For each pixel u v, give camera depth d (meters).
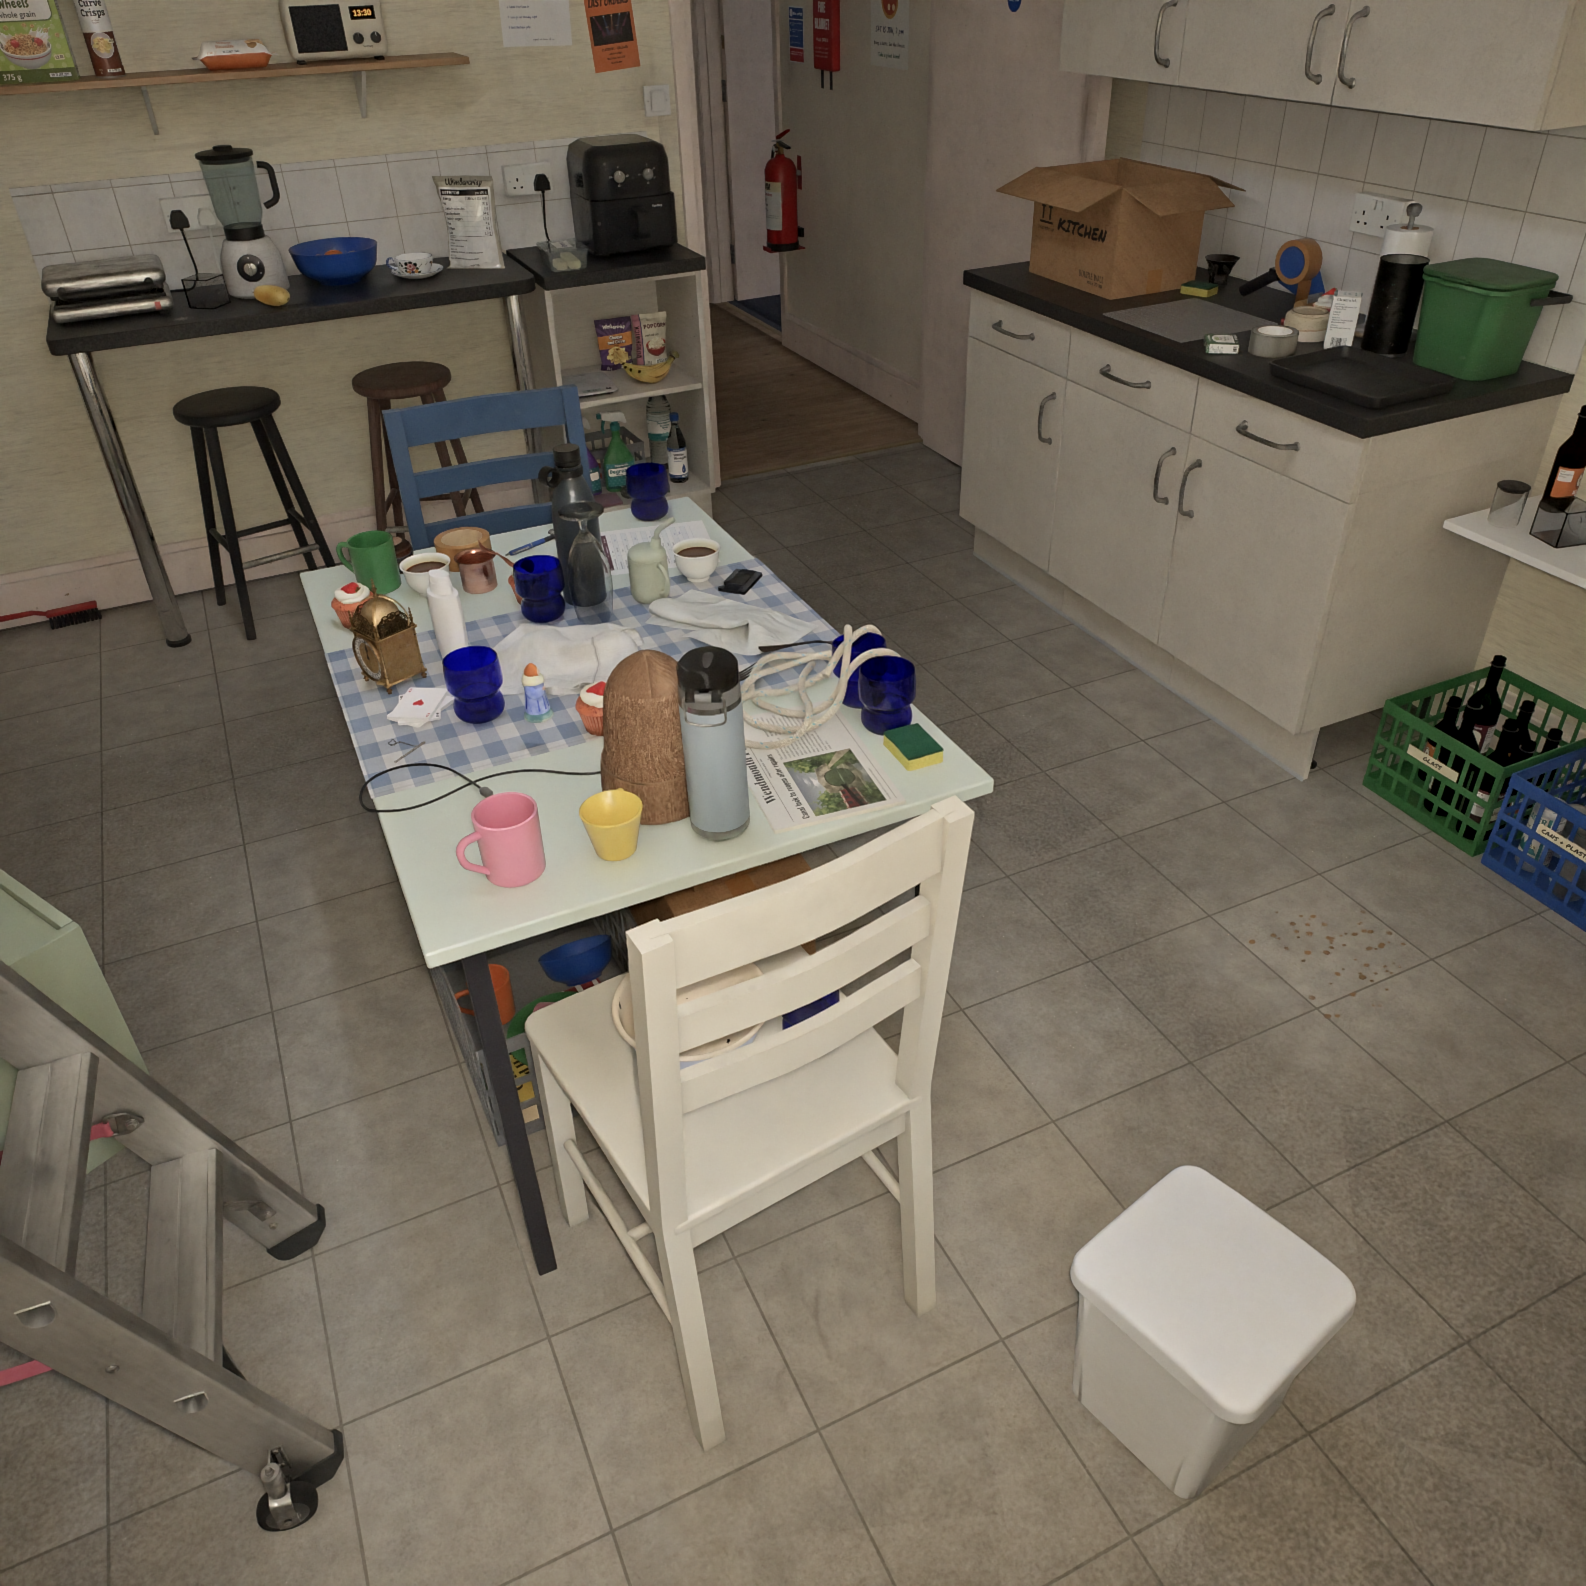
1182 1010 2.393
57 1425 1.779
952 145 4.275
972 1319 1.876
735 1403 1.778
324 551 3.802
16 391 3.583
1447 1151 2.106
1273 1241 1.631
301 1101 2.263
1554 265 2.635
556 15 3.687
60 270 3.311
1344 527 2.610
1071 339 3.265
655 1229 1.522
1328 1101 2.201
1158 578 3.200
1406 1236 1.973
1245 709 3.127
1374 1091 2.217
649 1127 1.377
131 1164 2.156
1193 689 3.290
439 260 3.846
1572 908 2.596
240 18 3.371
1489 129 2.685
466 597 2.268
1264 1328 1.529
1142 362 3.039
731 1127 1.619
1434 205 2.848
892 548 4.193
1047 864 2.773
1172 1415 1.581
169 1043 2.392
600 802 1.624
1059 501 3.504
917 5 4.481
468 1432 1.755
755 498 4.592
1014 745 3.175
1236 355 2.836
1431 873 2.712
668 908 2.269
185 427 3.820
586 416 4.328
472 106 3.715
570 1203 1.996
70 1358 1.407
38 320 3.520
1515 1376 1.781
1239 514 2.875
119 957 2.599
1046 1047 2.324
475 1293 1.934
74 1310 1.372
